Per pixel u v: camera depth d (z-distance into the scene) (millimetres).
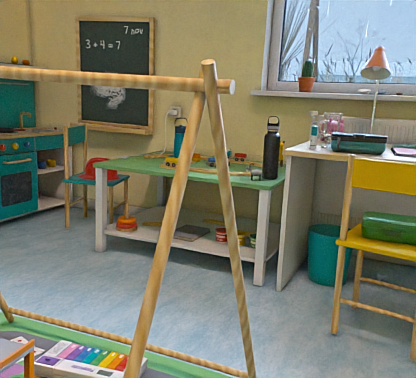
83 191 3113
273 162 2235
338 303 1778
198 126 895
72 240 2718
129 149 3177
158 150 3091
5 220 2893
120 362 1507
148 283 836
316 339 1780
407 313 2041
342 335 1822
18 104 3254
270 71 2820
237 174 2305
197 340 1725
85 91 3200
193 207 3062
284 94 2609
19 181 2928
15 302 1962
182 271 2340
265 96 2754
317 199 2564
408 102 2474
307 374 1565
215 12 2788
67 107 3312
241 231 2425
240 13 2732
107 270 2313
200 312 1932
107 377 1425
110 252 2554
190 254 2578
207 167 2509
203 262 2472
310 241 2275
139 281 2201
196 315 1906
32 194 3035
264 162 2250
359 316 1982
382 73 2234
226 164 977
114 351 1625
